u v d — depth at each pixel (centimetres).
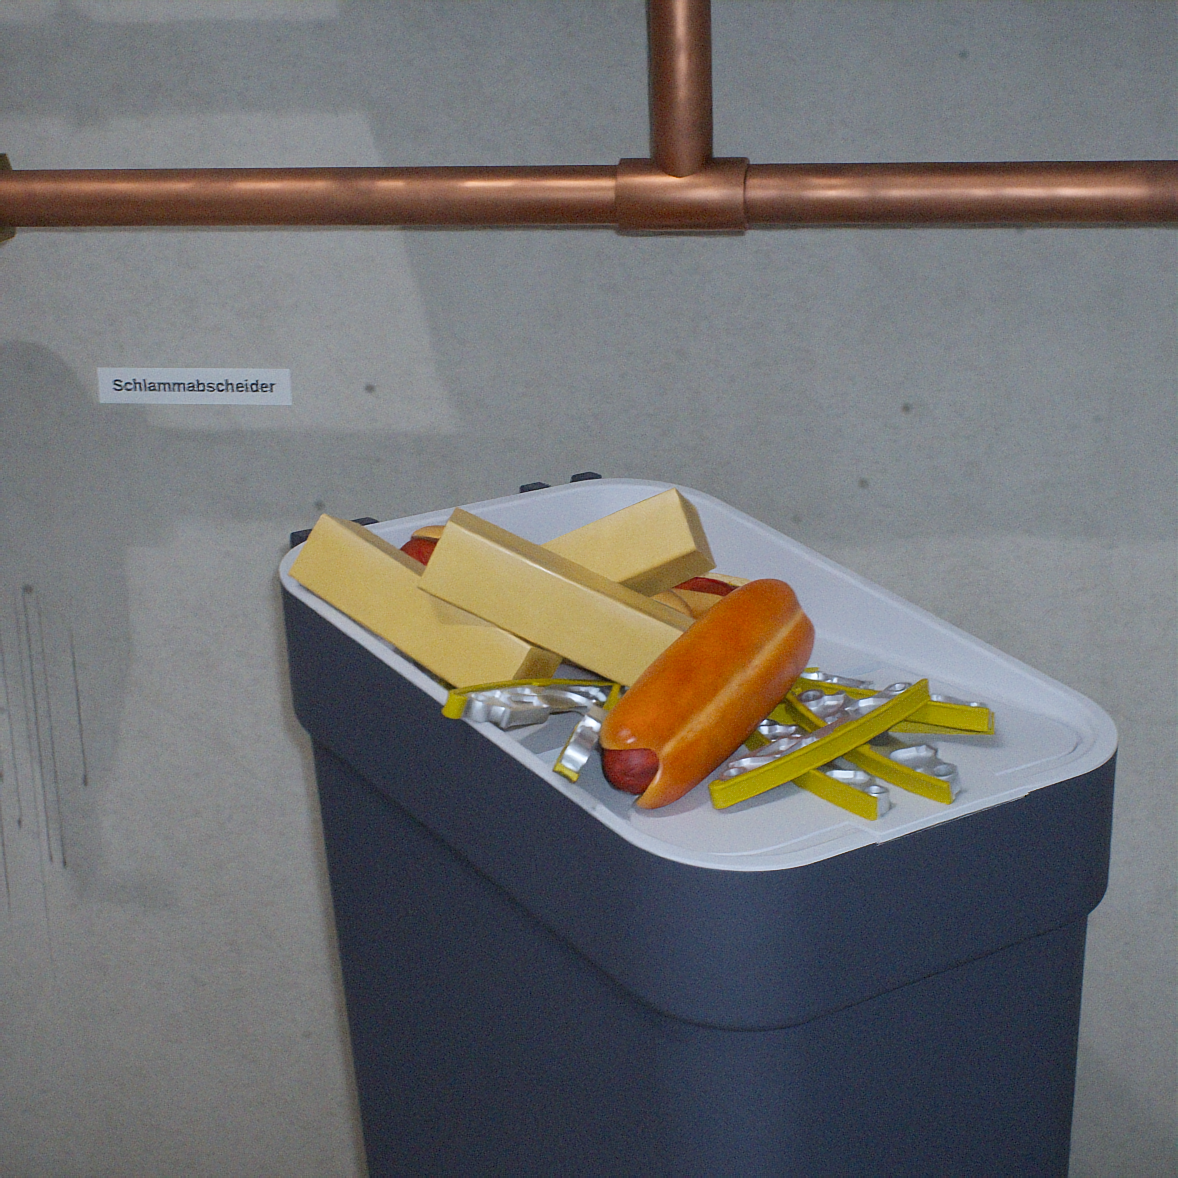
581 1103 96.4
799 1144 90.7
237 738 140.9
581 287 129.5
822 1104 90.9
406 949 106.1
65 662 141.4
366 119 128.9
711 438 130.7
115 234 133.3
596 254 128.9
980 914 92.5
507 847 94.9
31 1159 151.9
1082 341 125.7
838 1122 91.6
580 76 126.3
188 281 133.3
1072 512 128.4
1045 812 93.1
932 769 91.5
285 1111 147.6
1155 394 125.8
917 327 127.0
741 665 95.1
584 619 99.8
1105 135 122.5
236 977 145.5
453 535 99.6
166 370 135.0
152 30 129.6
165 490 137.2
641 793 92.3
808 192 112.6
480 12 126.2
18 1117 151.2
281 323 133.1
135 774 142.7
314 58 128.5
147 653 140.3
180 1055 147.8
